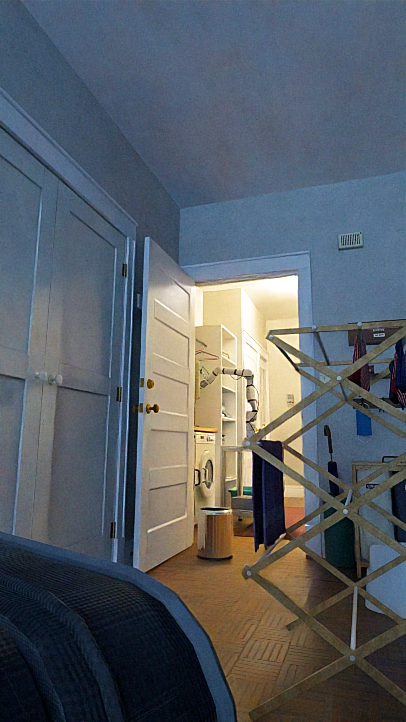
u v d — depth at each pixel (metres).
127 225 2.922
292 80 2.526
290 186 3.554
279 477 1.688
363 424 3.084
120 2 2.088
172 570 2.703
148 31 2.234
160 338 3.022
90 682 0.102
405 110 2.744
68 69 2.418
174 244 3.733
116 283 2.793
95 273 2.592
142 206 3.194
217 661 0.127
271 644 1.703
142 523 2.616
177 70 2.464
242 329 5.769
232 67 2.442
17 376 1.940
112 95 2.644
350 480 3.081
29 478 1.976
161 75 2.498
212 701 0.120
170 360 3.159
